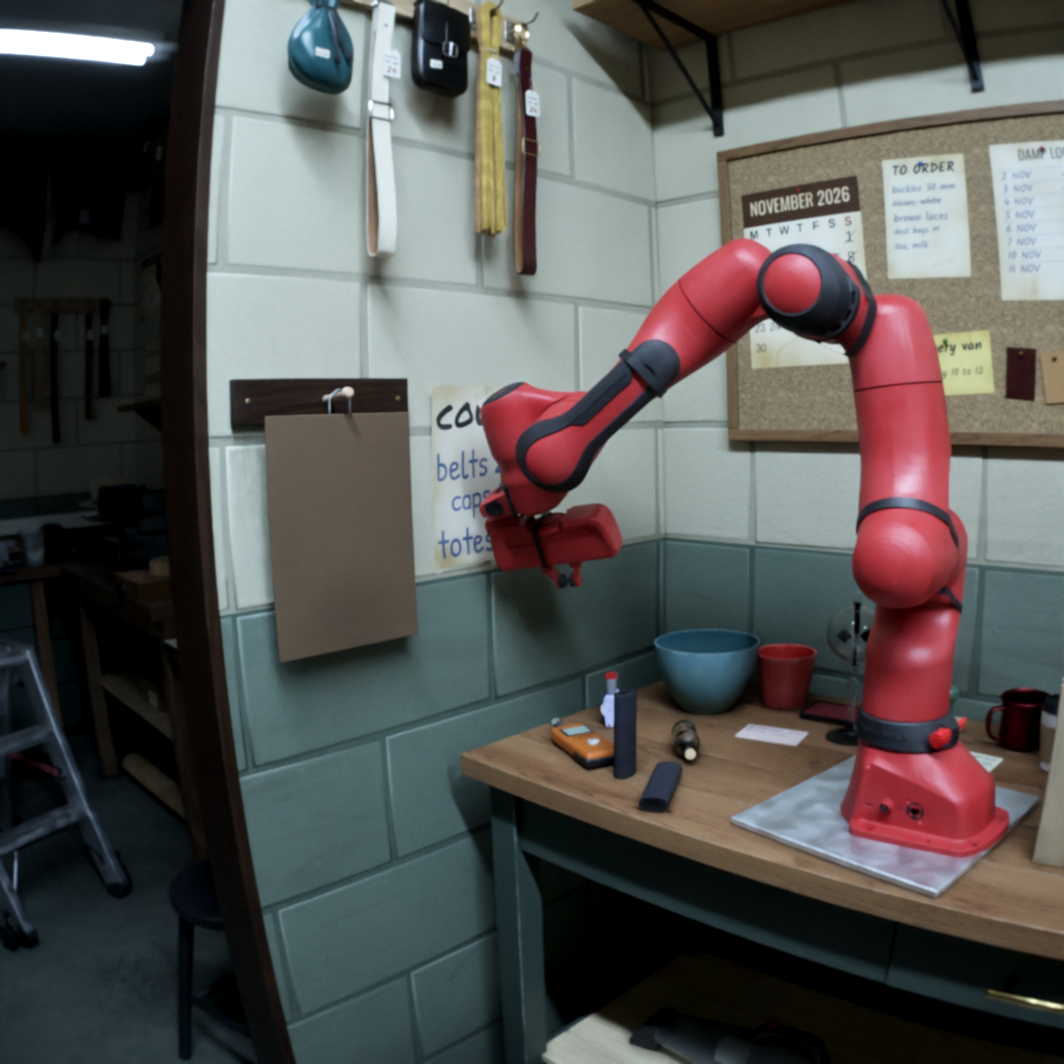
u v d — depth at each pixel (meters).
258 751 1.115
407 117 1.226
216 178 1.017
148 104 3.296
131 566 3.041
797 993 1.486
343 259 1.172
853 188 1.360
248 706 1.103
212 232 1.023
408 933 1.314
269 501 1.059
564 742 1.290
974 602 1.303
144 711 2.750
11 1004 1.574
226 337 1.053
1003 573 1.264
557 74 1.450
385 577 1.195
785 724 1.373
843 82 1.352
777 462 1.548
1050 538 1.202
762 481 1.574
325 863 1.196
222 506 1.068
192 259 1.000
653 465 1.702
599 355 1.569
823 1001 1.446
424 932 1.339
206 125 0.983
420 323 1.279
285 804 1.147
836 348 1.425
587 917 1.647
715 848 0.975
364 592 1.171
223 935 2.076
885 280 1.345
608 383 1.066
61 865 2.346
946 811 0.878
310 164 1.118
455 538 1.350
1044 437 1.177
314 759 1.182
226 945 2.027
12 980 1.676
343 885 1.222
